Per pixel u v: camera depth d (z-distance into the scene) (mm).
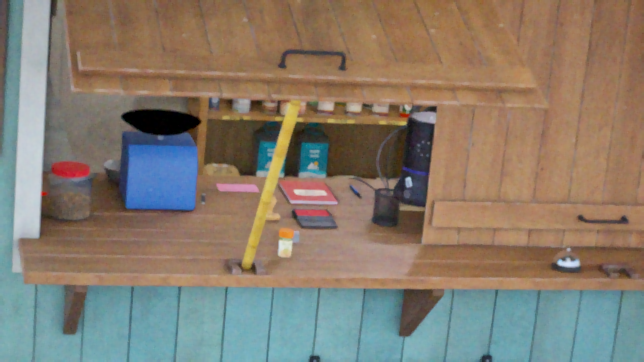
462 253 5170
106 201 5356
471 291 5321
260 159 8398
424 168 5536
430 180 5146
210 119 8544
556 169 5225
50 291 5021
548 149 5199
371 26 4287
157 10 4187
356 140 8745
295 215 5361
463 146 5135
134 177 5260
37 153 4876
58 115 6547
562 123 5182
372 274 4907
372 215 5468
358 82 4036
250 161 8657
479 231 5233
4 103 4819
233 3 4273
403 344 5327
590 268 5139
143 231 5099
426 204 5170
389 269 4964
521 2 5033
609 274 5070
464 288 4958
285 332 5226
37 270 4681
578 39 5109
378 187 5788
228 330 5184
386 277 4895
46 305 5032
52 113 6569
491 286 4975
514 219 5225
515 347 5415
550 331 5425
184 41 4084
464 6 4454
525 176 5209
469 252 5186
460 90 4096
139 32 4087
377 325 5285
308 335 5246
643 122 5240
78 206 5124
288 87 3984
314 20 4267
